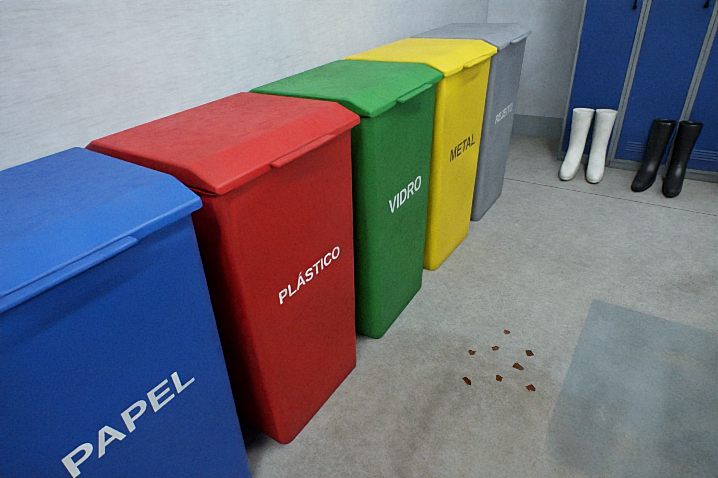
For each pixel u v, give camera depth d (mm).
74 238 673
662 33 2427
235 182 866
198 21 1379
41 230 669
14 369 637
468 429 1368
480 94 1892
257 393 1260
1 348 615
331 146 1116
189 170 856
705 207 2393
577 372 1523
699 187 2589
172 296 827
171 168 888
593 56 2655
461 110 1776
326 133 1065
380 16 2166
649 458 1253
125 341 773
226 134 1006
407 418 1416
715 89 2412
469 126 1894
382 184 1386
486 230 2346
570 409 1403
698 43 2363
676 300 1793
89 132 1195
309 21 1776
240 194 904
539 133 3454
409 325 1776
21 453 680
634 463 1244
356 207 1410
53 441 717
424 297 1916
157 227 744
